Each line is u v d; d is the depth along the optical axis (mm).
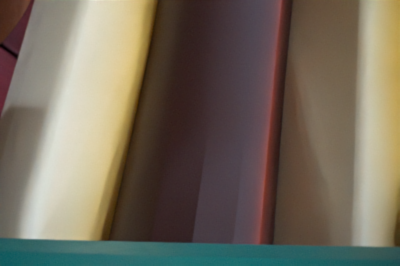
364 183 125
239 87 138
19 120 132
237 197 126
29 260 79
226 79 138
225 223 123
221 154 130
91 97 135
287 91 145
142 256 80
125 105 140
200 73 139
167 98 137
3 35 381
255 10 147
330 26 147
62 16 142
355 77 137
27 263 78
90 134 132
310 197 129
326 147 132
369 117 133
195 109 134
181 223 122
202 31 144
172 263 79
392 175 131
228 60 140
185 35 144
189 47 142
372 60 139
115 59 142
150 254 81
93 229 127
